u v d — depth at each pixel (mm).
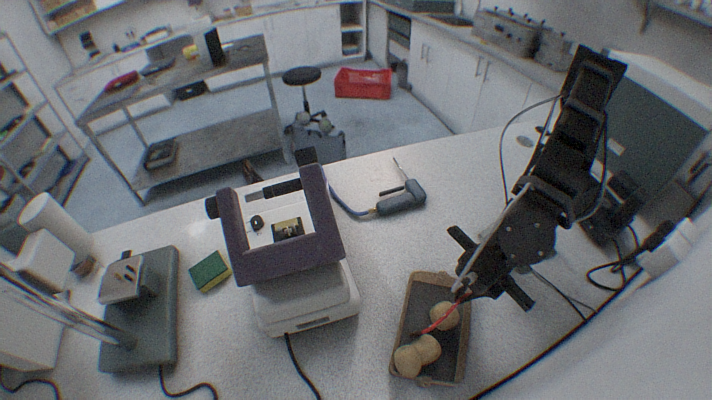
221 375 376
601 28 1105
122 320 391
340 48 3284
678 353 88
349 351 411
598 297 422
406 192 644
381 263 522
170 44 2869
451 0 2168
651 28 824
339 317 422
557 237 532
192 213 623
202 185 2005
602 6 1035
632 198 425
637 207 416
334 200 636
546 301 436
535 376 284
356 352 409
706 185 617
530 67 1277
